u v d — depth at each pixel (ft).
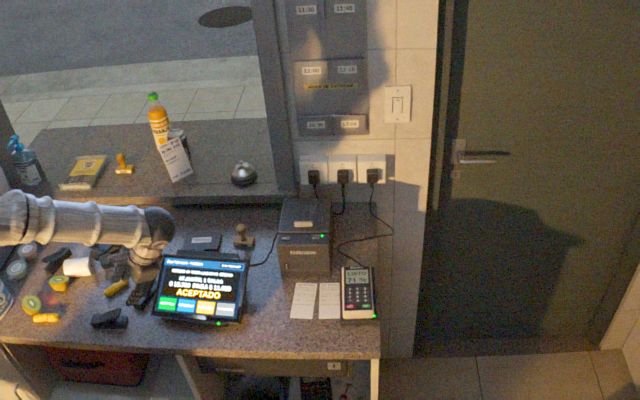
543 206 5.846
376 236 5.108
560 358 7.103
